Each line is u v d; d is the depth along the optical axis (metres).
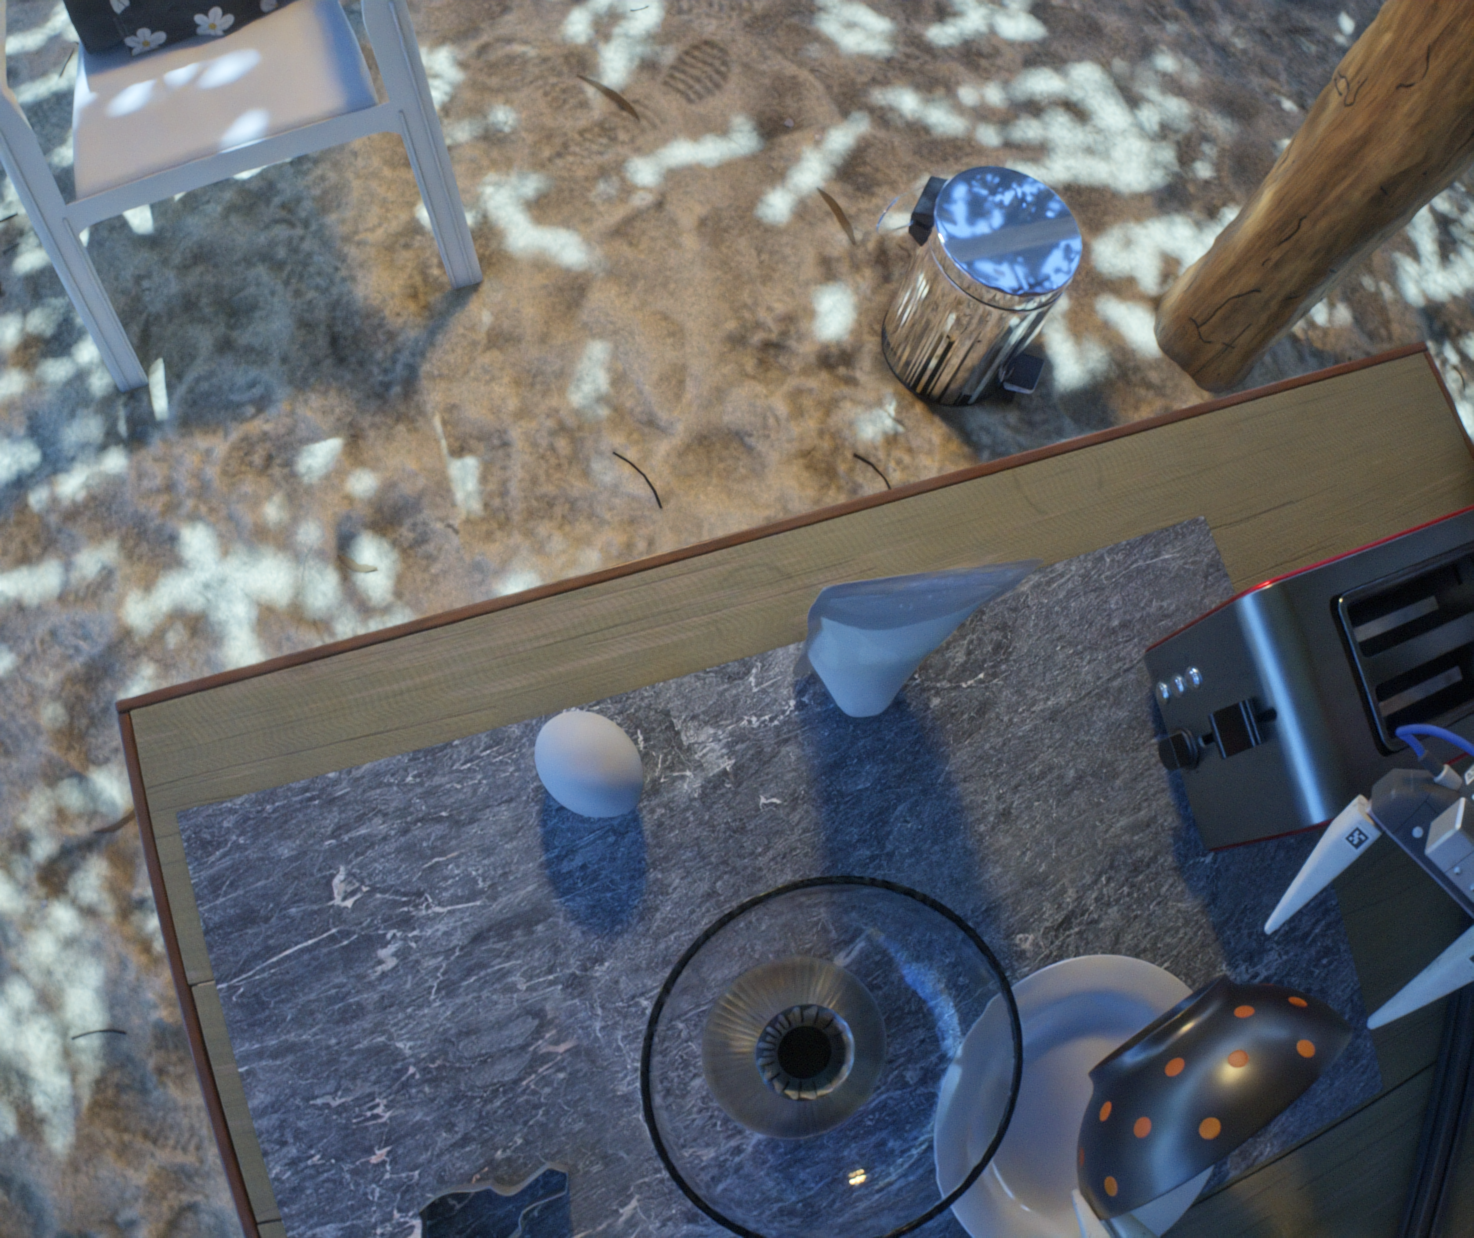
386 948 0.768
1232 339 1.575
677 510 1.667
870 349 1.741
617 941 0.769
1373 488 0.867
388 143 1.870
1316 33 1.997
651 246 1.799
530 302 1.770
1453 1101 0.676
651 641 0.834
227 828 0.794
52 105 1.924
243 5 1.416
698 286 1.777
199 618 1.623
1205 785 0.733
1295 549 0.851
